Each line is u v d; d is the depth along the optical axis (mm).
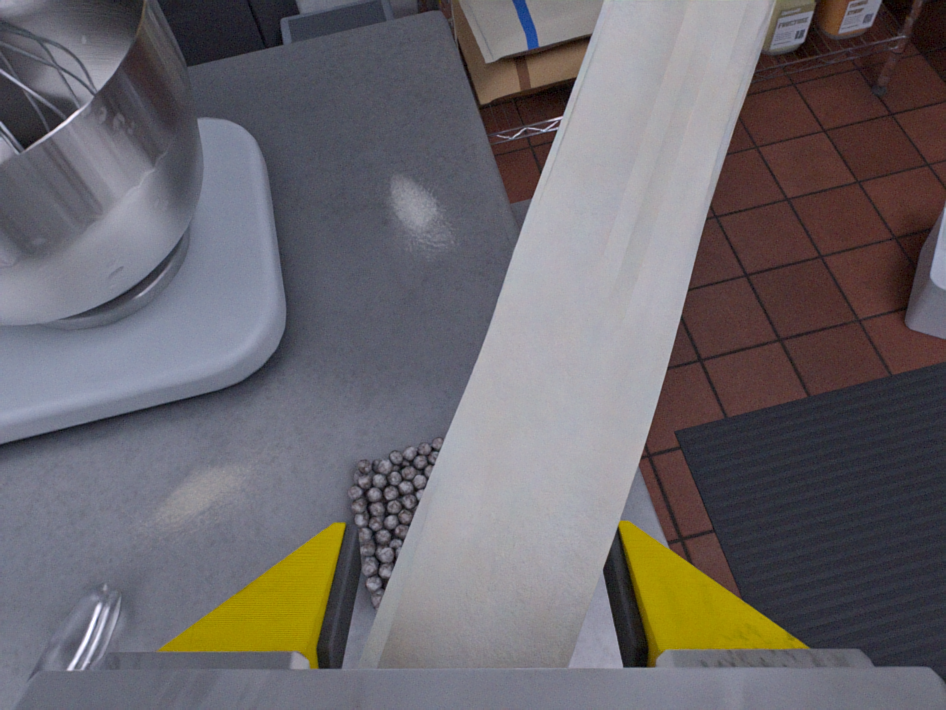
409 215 575
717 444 1412
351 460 481
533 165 1791
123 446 500
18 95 525
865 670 72
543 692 70
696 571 114
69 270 405
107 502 481
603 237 121
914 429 1394
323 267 558
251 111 645
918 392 1428
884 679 71
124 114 377
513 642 110
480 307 529
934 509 1322
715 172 123
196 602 446
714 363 1500
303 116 636
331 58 669
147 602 448
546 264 122
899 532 1309
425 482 452
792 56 1894
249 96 654
